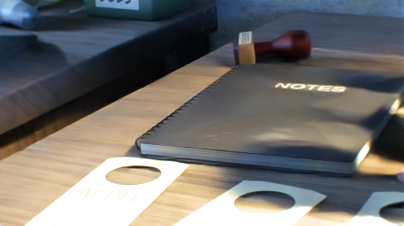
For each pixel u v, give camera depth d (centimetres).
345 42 95.3
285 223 55.6
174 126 69.5
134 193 60.8
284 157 63.4
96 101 104.2
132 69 101.2
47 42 101.1
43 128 96.4
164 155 66.7
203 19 113.6
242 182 61.8
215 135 67.3
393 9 106.4
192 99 75.4
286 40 88.0
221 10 116.5
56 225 56.7
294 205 57.9
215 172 63.9
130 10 108.8
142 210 58.3
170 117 71.5
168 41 107.0
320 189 60.4
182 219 57.1
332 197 59.5
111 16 110.5
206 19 114.2
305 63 88.5
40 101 88.0
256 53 88.9
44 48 98.7
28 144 94.6
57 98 90.2
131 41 100.5
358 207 57.5
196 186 61.8
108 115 76.6
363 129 67.0
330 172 62.4
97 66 95.4
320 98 74.3
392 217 55.9
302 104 73.0
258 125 68.9
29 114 86.8
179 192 61.0
